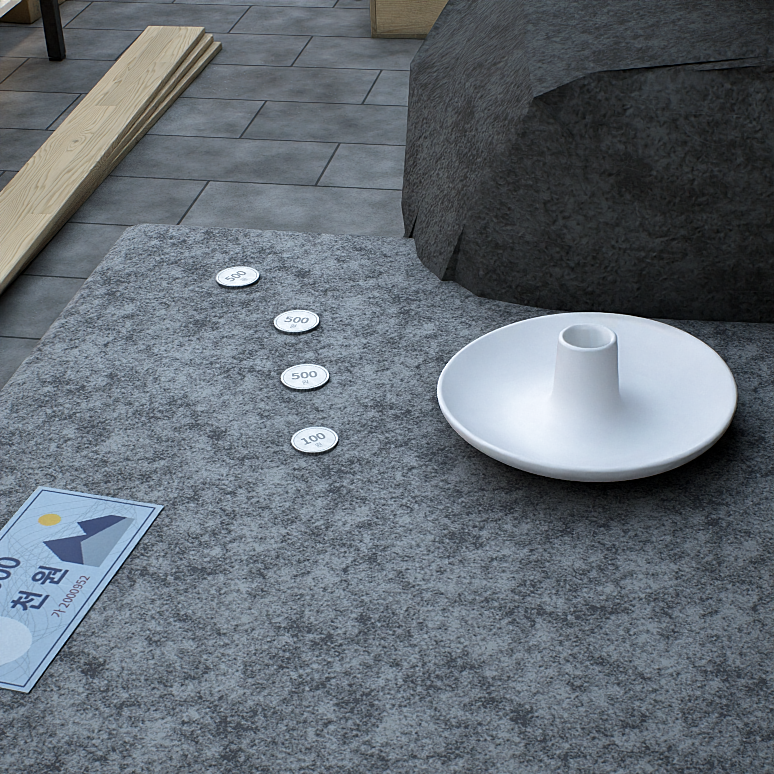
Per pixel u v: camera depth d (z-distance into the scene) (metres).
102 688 0.650
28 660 0.665
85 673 0.658
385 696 0.640
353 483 0.770
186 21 3.653
